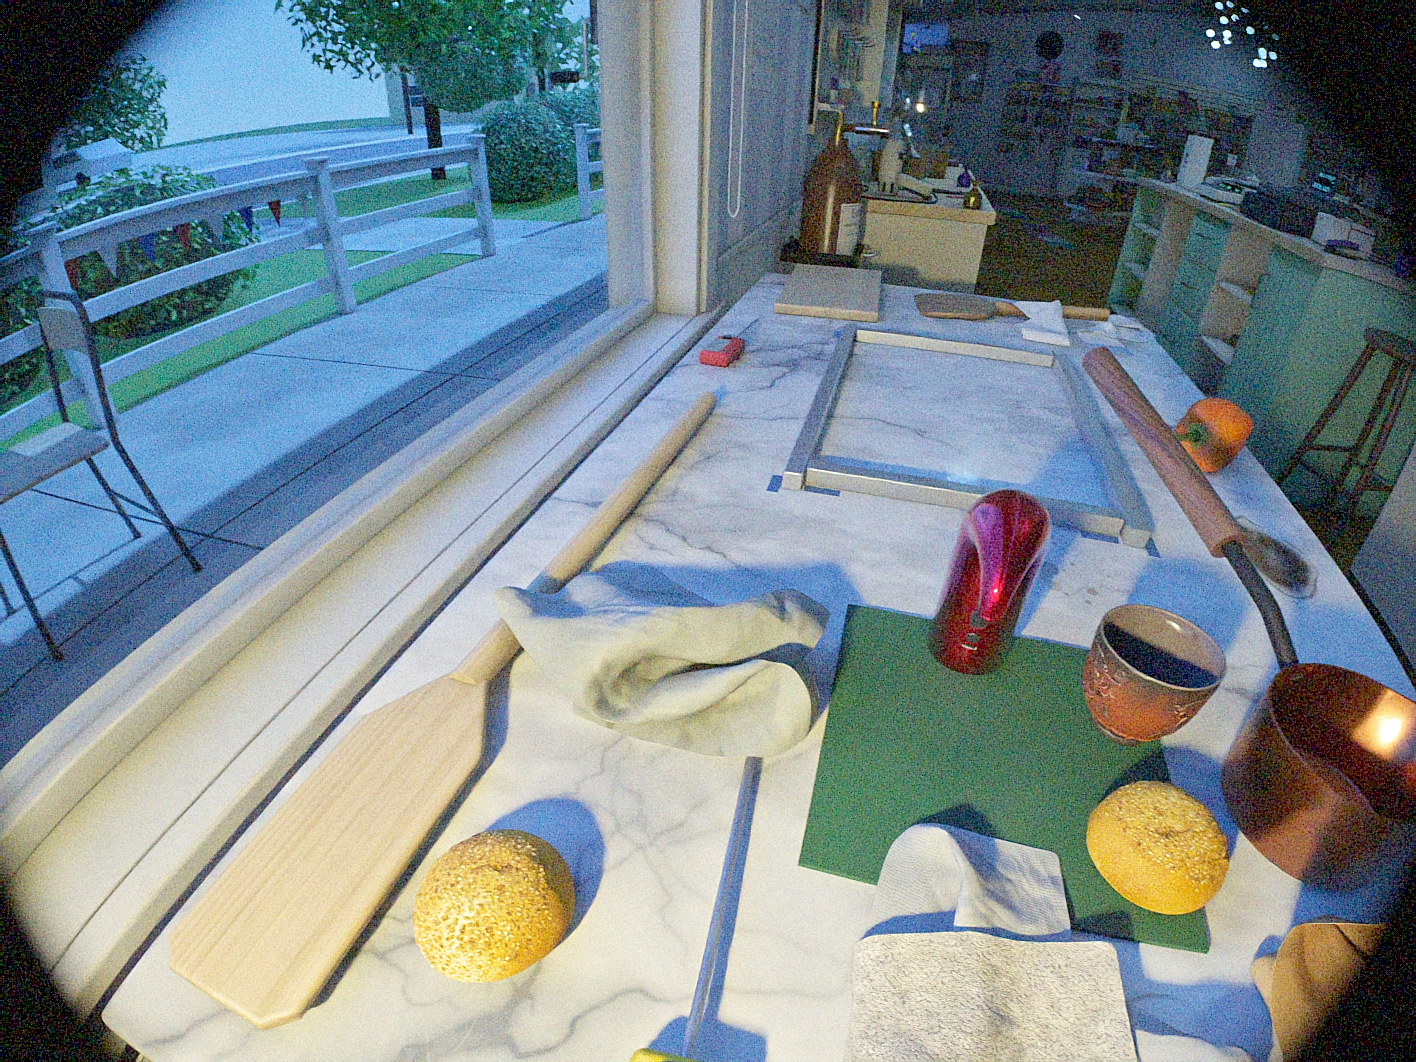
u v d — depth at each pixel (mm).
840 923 318
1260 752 332
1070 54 9352
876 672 452
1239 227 2638
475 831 354
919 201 2170
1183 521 630
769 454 721
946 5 4974
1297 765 305
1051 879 328
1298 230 2240
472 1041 269
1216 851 306
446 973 280
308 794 348
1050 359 972
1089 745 402
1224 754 399
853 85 2843
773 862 344
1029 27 9314
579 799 372
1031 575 401
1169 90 9157
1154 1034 250
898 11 3499
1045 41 8746
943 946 290
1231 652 477
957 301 1221
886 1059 251
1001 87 9921
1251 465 740
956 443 754
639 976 296
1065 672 454
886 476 647
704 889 332
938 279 2272
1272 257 2284
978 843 343
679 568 550
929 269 2263
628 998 288
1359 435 2111
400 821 339
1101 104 9568
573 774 386
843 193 1910
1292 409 2209
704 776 387
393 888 325
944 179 2962
